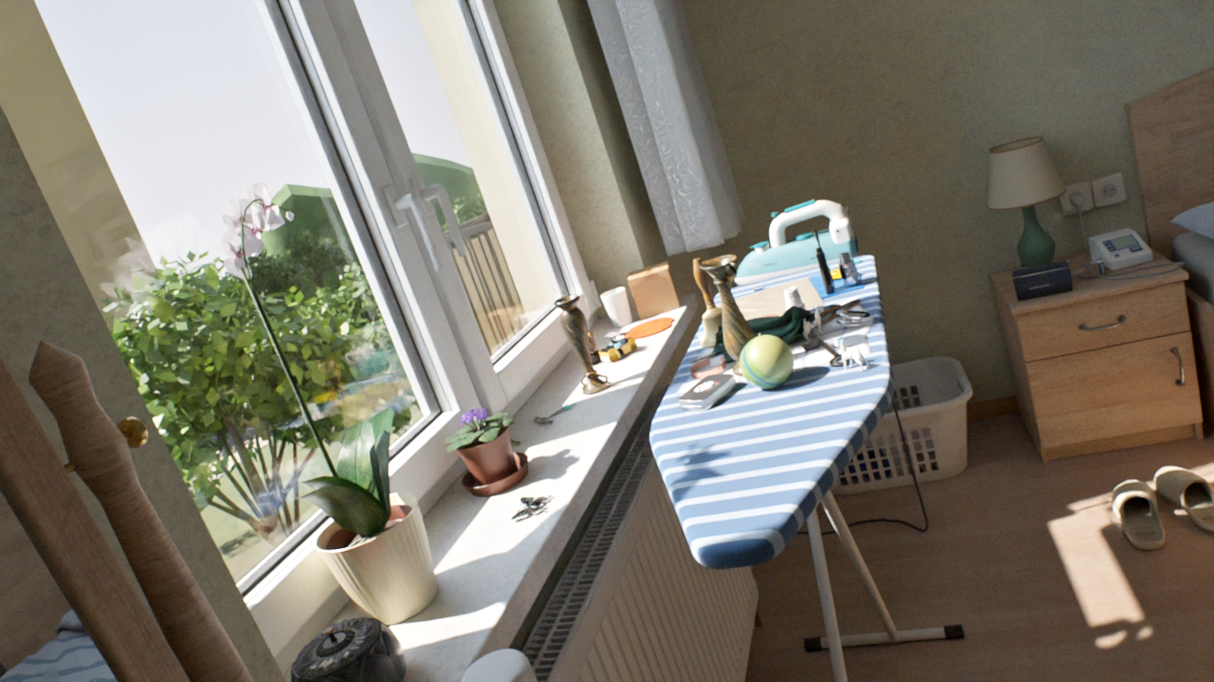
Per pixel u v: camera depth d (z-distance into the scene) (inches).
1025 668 64.28
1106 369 84.70
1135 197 91.94
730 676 63.33
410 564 36.88
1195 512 73.56
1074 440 88.19
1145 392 84.29
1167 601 65.60
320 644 31.89
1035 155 86.30
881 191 100.09
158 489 25.46
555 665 38.85
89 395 19.69
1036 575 74.06
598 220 79.60
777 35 97.49
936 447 92.98
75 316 24.13
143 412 25.58
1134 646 62.50
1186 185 88.00
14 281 22.62
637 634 48.24
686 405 47.39
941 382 102.36
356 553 35.55
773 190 103.94
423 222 50.59
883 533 88.65
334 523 39.28
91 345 24.42
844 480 102.01
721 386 47.45
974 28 91.05
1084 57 88.77
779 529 32.39
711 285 106.03
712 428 43.93
